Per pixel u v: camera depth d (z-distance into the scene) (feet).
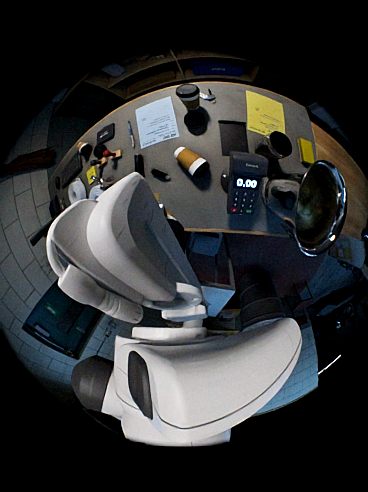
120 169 1.141
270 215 1.063
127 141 0.901
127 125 0.753
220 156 0.877
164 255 0.268
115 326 4.864
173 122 0.719
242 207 0.887
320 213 0.447
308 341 2.180
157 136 0.847
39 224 1.537
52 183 1.414
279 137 0.352
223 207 1.184
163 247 0.269
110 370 0.196
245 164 0.532
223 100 0.423
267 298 3.508
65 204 1.716
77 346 2.316
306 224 0.610
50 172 1.384
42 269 1.694
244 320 3.752
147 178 1.172
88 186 1.354
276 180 0.609
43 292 1.572
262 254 4.507
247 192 0.742
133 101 0.495
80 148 0.773
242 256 4.841
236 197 0.811
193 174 0.915
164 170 1.087
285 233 1.104
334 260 2.878
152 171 1.069
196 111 0.539
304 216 0.653
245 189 0.734
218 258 5.216
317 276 4.008
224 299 1.960
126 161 1.070
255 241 4.278
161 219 0.290
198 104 0.487
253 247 4.452
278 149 0.422
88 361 0.179
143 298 0.211
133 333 0.200
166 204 1.320
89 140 0.844
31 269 1.232
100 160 1.027
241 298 4.844
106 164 1.109
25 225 0.969
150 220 0.222
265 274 4.636
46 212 1.744
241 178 0.666
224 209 1.194
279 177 0.571
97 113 1.442
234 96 0.339
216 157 0.894
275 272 4.833
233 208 0.912
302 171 0.314
